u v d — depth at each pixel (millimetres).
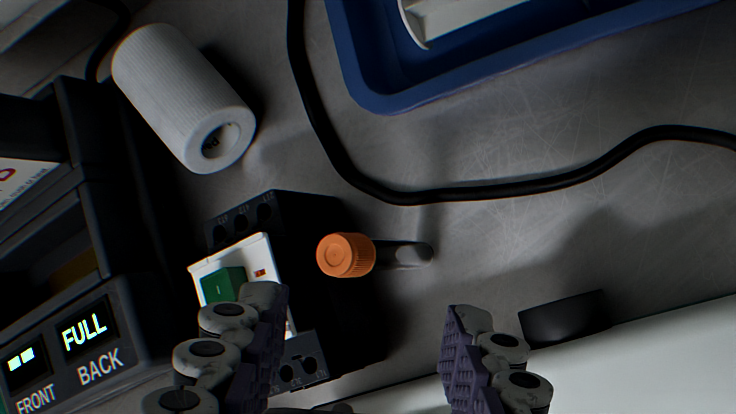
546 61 284
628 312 301
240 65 318
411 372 331
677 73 273
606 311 266
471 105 296
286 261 272
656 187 286
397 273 322
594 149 289
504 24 282
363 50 280
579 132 288
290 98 315
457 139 301
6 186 297
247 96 320
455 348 187
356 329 313
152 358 311
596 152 289
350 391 342
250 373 136
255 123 315
